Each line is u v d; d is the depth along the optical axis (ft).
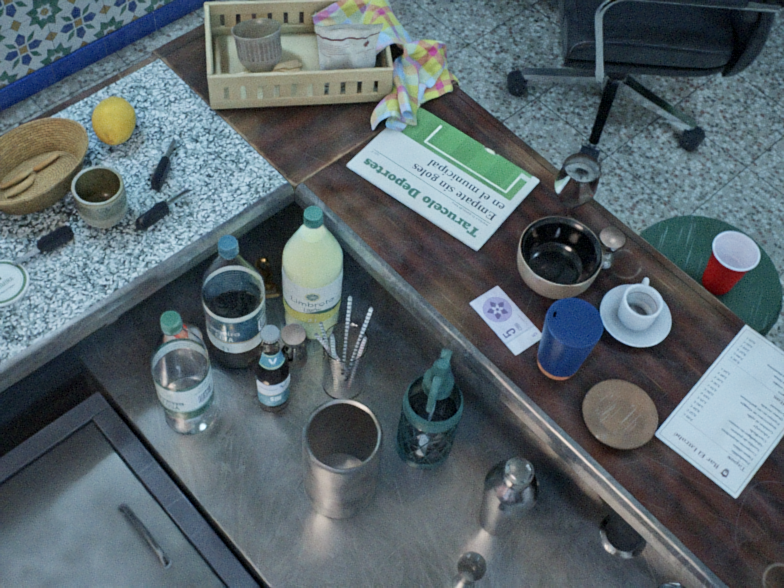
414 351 5.995
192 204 5.684
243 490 5.436
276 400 5.567
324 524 5.364
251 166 5.869
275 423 5.669
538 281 5.303
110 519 5.380
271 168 5.872
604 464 4.982
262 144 5.968
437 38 11.560
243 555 5.248
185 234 5.566
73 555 5.260
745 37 9.539
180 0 11.242
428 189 5.837
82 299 5.286
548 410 5.125
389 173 5.883
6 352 5.082
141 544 5.318
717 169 10.758
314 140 6.016
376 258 5.569
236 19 6.542
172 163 5.838
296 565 5.231
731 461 5.038
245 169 5.853
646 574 5.342
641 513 4.853
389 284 5.547
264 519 5.355
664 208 10.403
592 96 11.227
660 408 5.179
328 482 4.961
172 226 5.590
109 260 5.434
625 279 5.616
